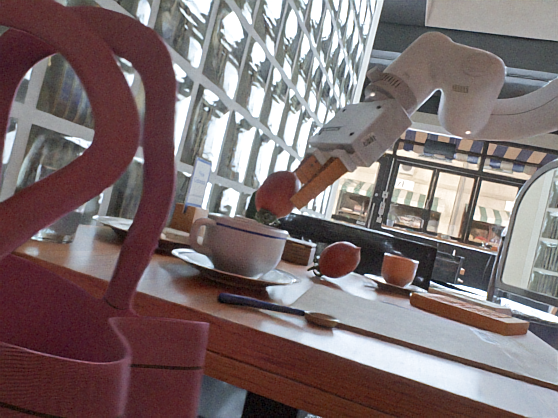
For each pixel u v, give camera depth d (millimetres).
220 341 339
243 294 452
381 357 340
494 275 2209
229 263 481
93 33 277
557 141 6732
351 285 752
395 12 4934
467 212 7067
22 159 612
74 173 239
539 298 1887
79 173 240
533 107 669
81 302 288
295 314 397
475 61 601
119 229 587
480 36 4930
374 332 403
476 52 614
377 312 516
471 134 690
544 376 393
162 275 447
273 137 1545
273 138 1547
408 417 301
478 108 629
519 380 375
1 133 305
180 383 199
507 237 2172
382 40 5204
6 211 206
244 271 488
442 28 5031
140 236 275
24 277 313
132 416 193
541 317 1578
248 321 350
